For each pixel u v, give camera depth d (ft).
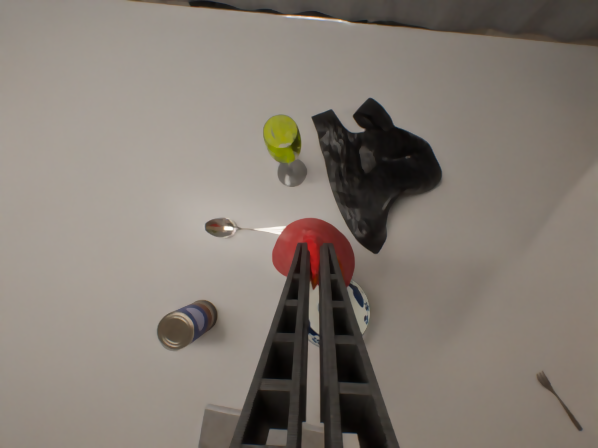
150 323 1.918
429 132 1.912
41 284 1.988
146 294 1.936
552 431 1.713
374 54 1.981
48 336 1.953
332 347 0.186
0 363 1.958
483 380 1.761
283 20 2.045
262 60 2.028
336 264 0.267
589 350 1.738
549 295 1.779
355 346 0.191
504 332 1.777
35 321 1.968
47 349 1.946
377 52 1.981
